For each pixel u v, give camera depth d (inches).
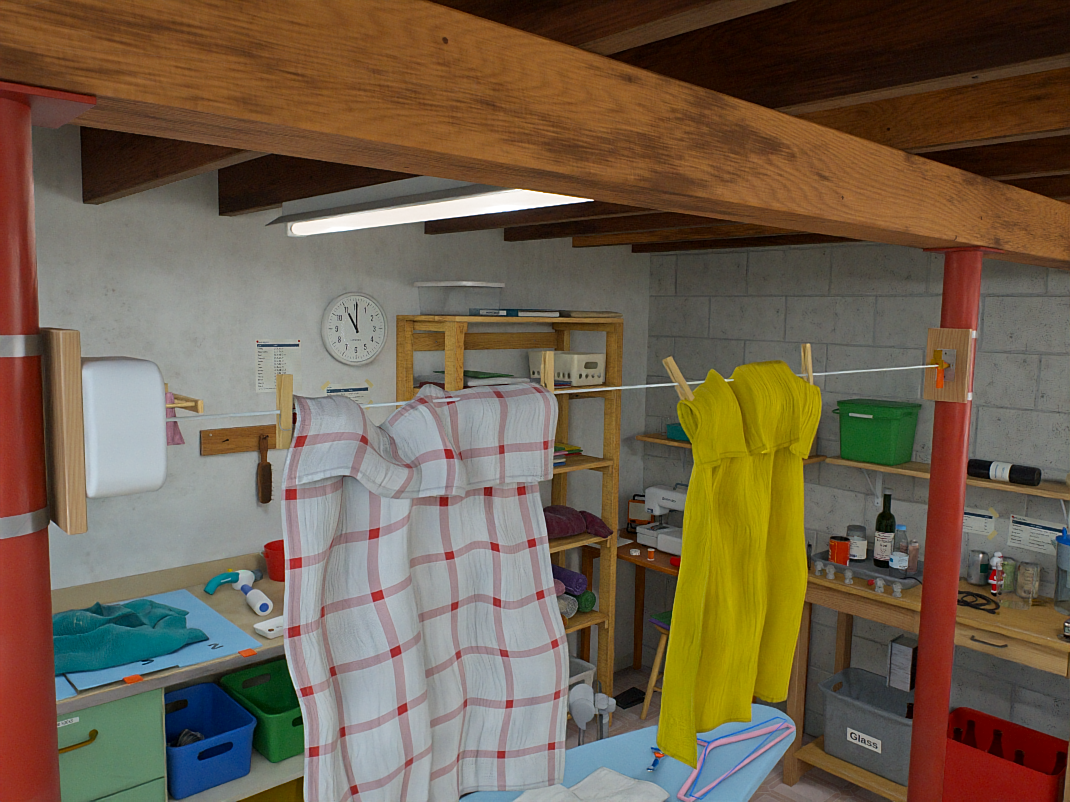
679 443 150.03
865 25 43.46
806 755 126.63
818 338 138.69
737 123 44.74
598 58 37.44
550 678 42.02
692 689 50.87
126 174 84.37
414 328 125.67
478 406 37.16
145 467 26.39
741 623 55.05
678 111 41.43
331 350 118.22
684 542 51.64
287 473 31.22
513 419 38.25
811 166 50.01
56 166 94.74
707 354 155.39
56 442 26.03
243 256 110.13
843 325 135.30
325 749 34.00
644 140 39.95
